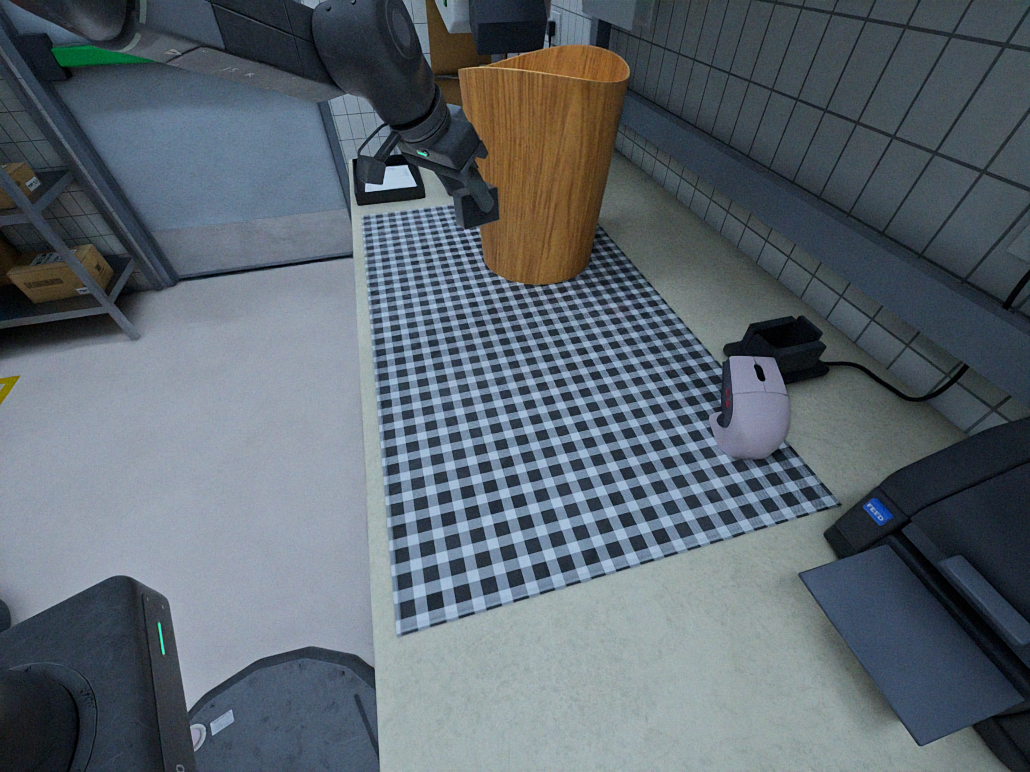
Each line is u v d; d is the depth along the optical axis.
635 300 0.756
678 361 0.651
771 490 0.504
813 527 0.474
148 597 0.445
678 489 0.505
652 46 1.013
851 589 0.364
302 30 0.396
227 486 1.531
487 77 0.565
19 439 1.674
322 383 1.870
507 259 0.766
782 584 0.434
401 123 0.474
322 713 0.890
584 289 0.779
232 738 0.863
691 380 0.624
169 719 0.382
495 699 0.371
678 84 0.953
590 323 0.713
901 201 0.580
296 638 1.206
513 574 0.440
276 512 1.463
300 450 1.634
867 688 0.375
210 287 2.364
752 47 0.754
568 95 0.560
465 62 1.341
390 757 0.345
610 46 1.184
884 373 0.634
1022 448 0.342
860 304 0.661
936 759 0.343
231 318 2.179
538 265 0.757
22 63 1.647
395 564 0.448
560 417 0.579
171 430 1.701
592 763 0.342
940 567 0.353
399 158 1.161
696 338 0.686
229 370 1.927
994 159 0.483
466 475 0.519
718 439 0.543
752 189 0.750
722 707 0.366
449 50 1.302
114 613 0.405
